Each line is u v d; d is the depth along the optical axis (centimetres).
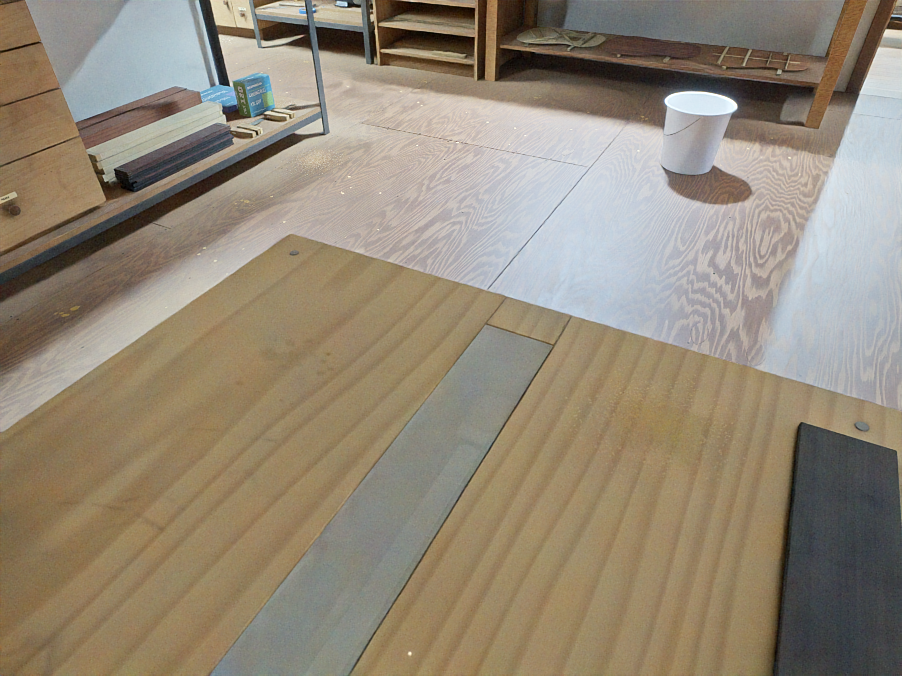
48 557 34.5
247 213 235.3
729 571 33.2
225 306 52.9
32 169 185.3
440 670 29.5
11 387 161.7
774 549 34.2
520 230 221.9
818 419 41.7
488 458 39.5
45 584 33.2
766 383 44.5
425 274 56.3
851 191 241.8
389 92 345.0
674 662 29.6
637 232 219.5
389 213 233.5
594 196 241.9
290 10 404.5
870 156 267.4
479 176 257.8
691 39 354.6
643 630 30.8
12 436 41.6
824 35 324.0
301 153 279.7
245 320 51.3
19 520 36.4
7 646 30.7
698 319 179.7
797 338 172.3
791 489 37.3
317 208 237.6
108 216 208.7
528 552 34.3
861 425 41.0
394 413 42.7
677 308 184.0
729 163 264.0
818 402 42.9
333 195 246.1
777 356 166.5
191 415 42.9
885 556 33.1
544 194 243.9
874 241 212.2
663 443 40.2
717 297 188.1
